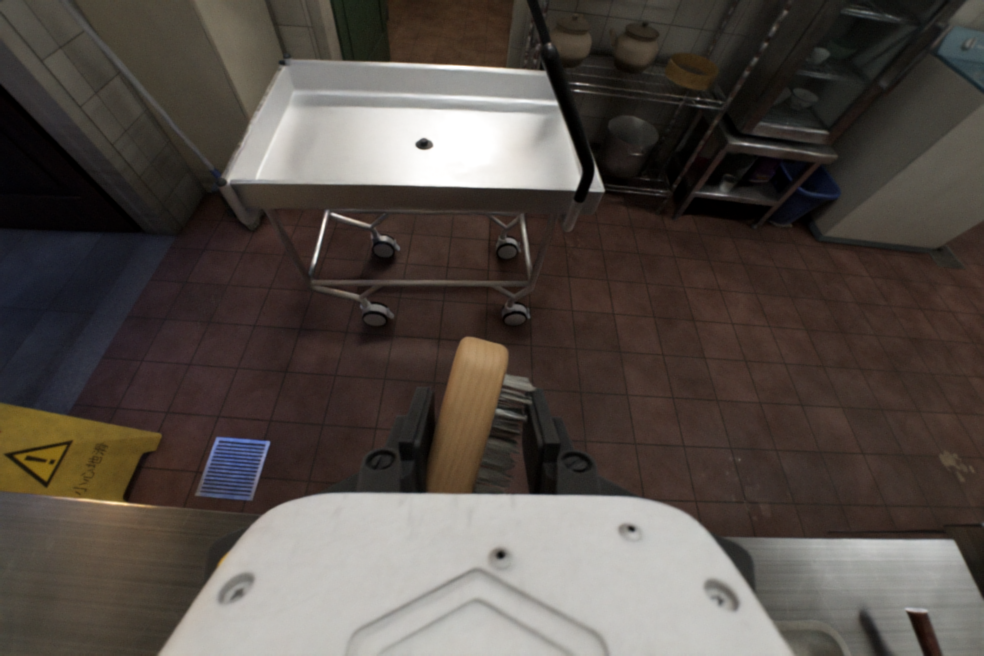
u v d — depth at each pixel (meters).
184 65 1.309
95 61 1.224
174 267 1.594
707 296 1.731
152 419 1.256
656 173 2.201
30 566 0.343
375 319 1.458
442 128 1.086
